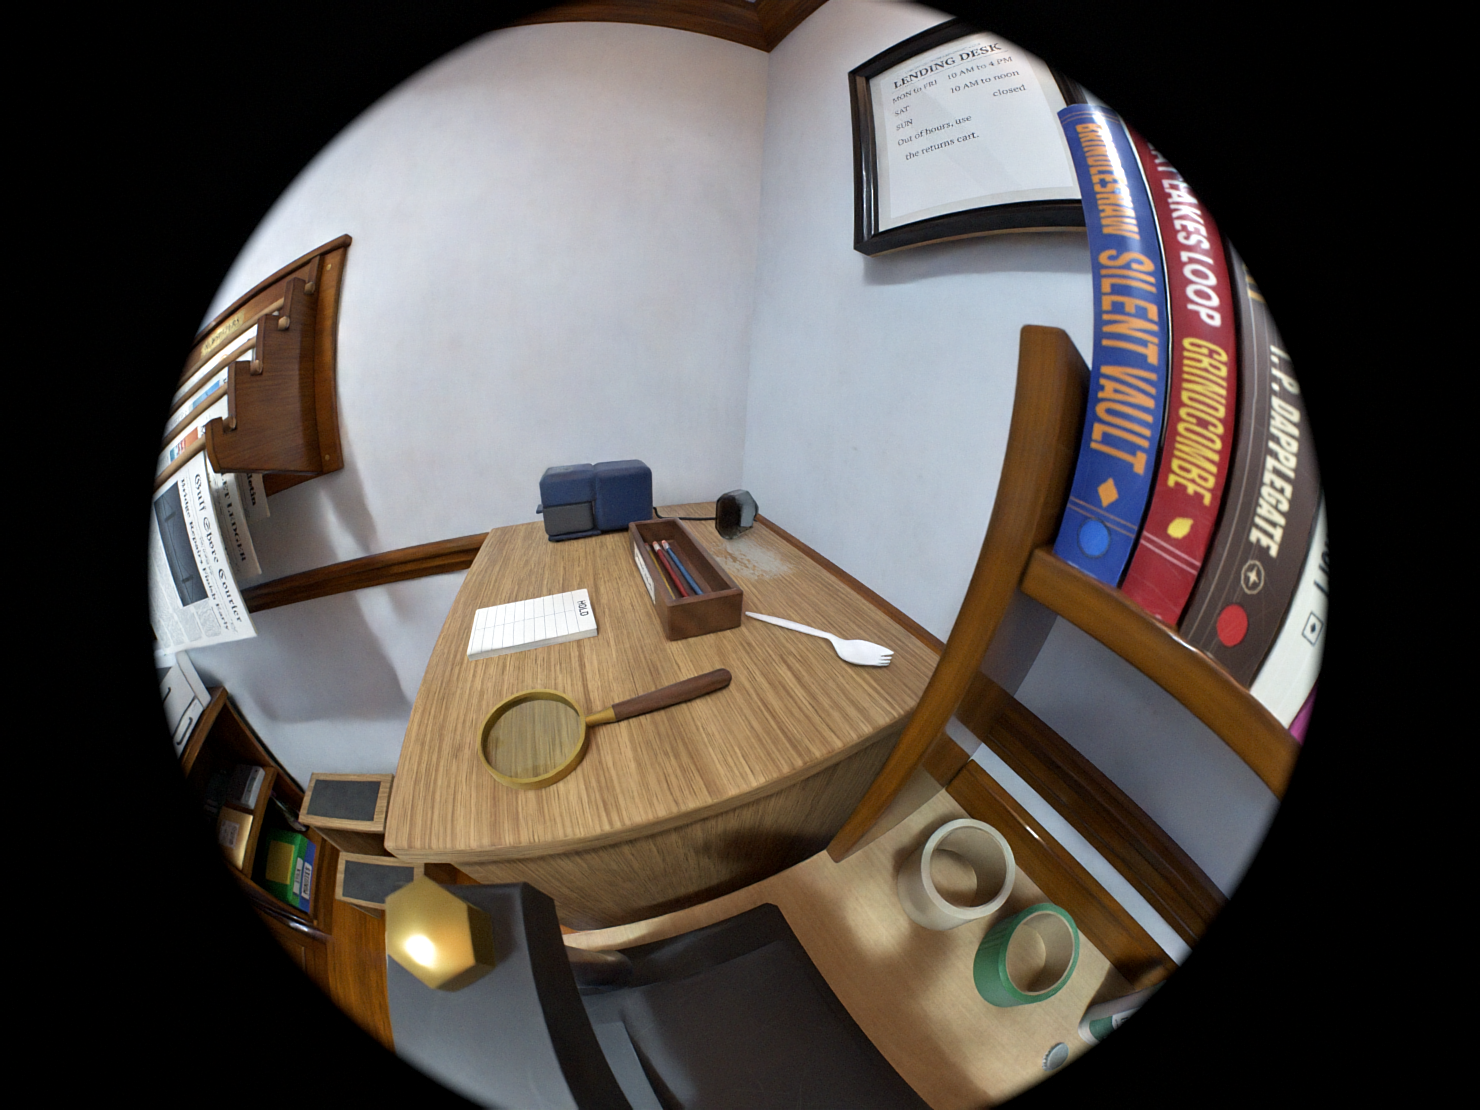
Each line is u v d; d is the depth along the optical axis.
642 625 0.320
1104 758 0.161
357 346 0.274
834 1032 0.063
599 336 0.492
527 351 0.449
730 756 0.203
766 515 0.667
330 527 0.366
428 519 0.481
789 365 0.513
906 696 0.251
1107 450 0.068
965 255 0.204
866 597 0.425
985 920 0.152
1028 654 0.183
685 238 0.455
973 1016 0.071
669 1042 0.058
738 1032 0.067
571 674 0.253
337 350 0.250
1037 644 0.189
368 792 0.462
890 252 0.267
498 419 0.478
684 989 0.088
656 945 0.143
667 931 0.175
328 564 0.383
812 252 0.389
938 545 0.334
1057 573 0.090
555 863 0.172
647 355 0.543
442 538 0.509
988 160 0.108
